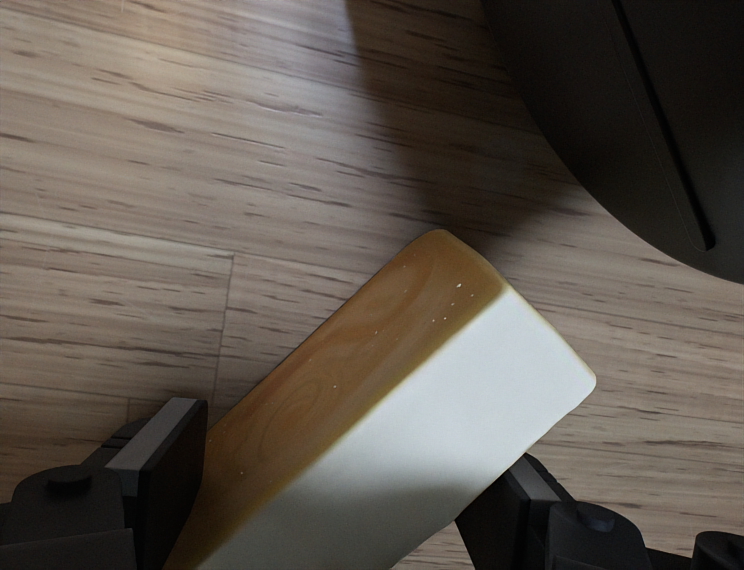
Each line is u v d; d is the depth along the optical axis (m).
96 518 0.062
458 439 0.087
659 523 0.171
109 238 0.123
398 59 0.121
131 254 0.125
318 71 0.120
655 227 0.074
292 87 0.120
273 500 0.086
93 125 0.116
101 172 0.119
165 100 0.117
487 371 0.084
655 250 0.144
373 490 0.087
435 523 0.089
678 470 0.166
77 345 0.129
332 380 0.104
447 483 0.088
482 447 0.087
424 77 0.123
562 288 0.143
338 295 0.135
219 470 0.112
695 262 0.070
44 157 0.116
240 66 0.117
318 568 0.090
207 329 0.132
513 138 0.130
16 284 0.123
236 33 0.115
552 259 0.141
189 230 0.125
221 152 0.121
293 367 0.126
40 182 0.118
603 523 0.072
